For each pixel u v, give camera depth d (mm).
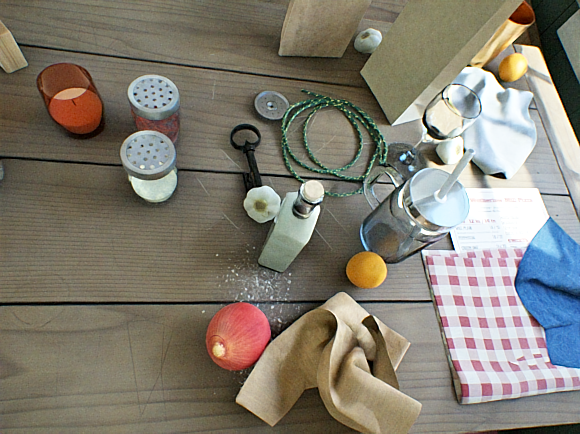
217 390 423
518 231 602
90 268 446
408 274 533
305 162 571
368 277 466
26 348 400
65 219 462
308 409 435
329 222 539
